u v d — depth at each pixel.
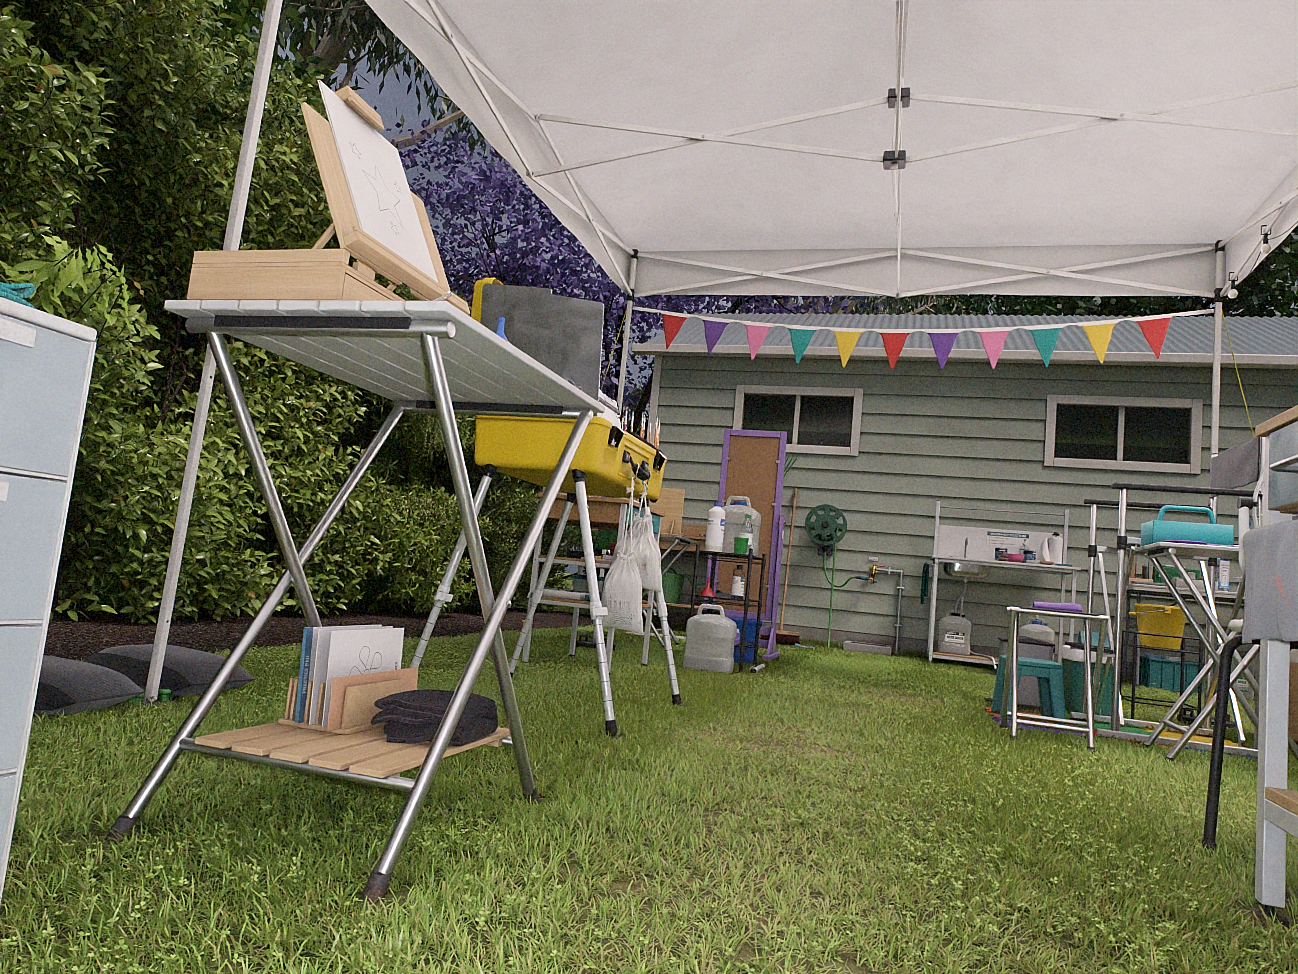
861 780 2.038
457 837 1.280
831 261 4.806
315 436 5.092
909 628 6.999
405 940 0.916
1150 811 1.951
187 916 0.941
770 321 8.994
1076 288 4.468
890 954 1.017
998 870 1.440
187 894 1.022
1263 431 1.384
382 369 1.487
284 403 4.782
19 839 1.104
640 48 3.527
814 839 1.515
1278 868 1.304
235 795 1.435
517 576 1.387
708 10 3.447
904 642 6.993
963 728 2.987
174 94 3.865
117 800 1.289
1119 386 6.803
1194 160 3.797
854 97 4.021
